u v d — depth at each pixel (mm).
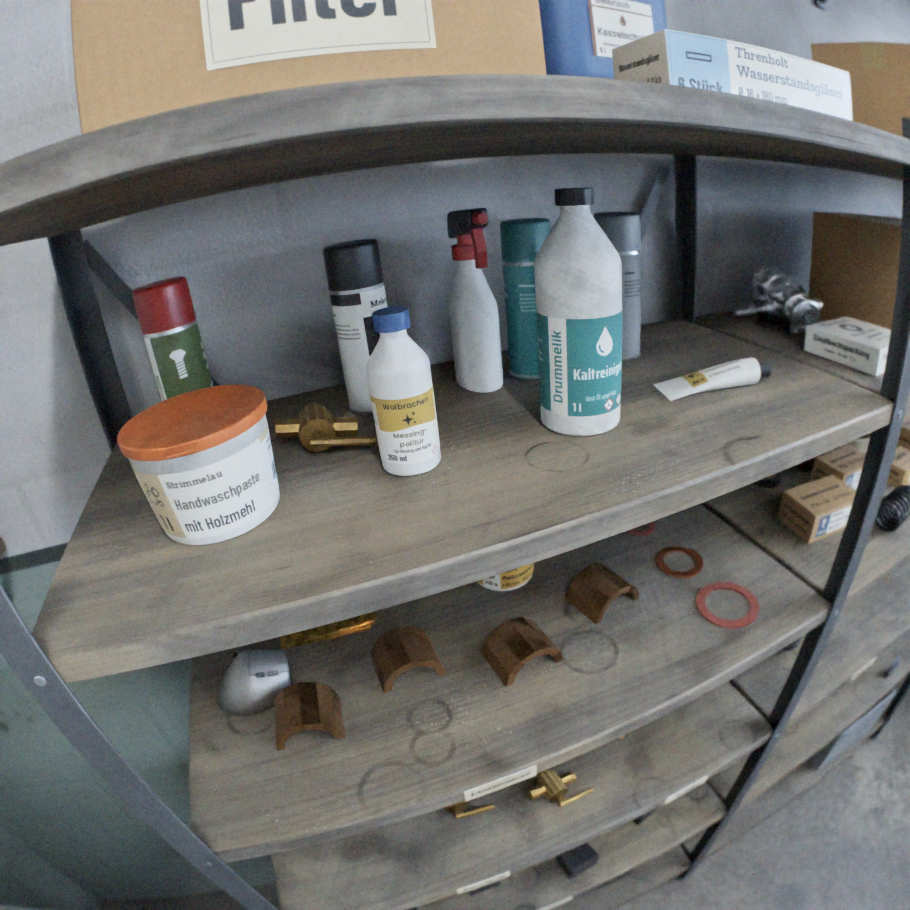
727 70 357
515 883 955
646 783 817
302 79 311
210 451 405
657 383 651
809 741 1114
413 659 683
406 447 499
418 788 554
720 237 913
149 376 706
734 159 854
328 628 790
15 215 231
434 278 784
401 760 590
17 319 606
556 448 535
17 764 886
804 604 711
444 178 727
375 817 524
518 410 625
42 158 211
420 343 819
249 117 241
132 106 279
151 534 466
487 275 808
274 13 284
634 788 812
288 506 489
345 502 486
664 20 499
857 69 598
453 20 324
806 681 779
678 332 843
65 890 1053
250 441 436
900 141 384
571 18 461
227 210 653
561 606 798
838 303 825
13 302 595
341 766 587
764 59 356
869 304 759
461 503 466
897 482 918
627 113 301
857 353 636
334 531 447
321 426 570
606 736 596
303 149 300
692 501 463
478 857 739
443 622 797
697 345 777
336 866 737
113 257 626
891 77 547
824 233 808
